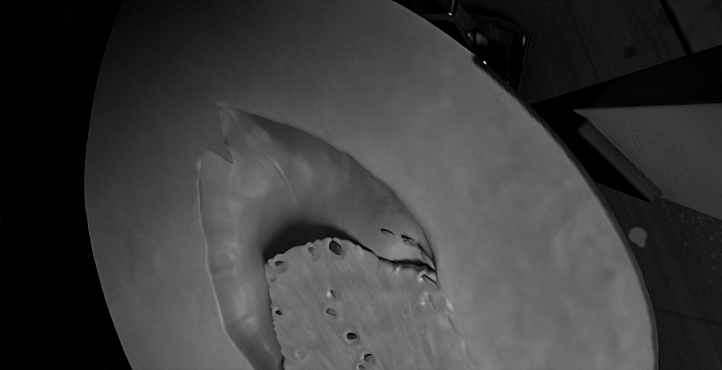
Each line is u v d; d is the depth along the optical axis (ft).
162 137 0.288
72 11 6.494
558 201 0.244
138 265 0.307
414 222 0.269
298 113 0.267
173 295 0.305
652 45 0.921
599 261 0.245
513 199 0.248
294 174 0.297
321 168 0.289
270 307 0.304
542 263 0.251
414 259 0.275
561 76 0.976
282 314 0.290
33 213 5.544
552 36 1.000
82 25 6.607
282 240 0.297
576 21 0.987
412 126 0.253
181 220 0.294
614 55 0.945
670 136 0.174
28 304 5.965
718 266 0.810
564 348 0.256
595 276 0.246
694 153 0.170
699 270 0.820
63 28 6.578
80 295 5.647
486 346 0.265
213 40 0.270
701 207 0.210
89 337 5.376
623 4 0.958
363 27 0.250
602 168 0.255
